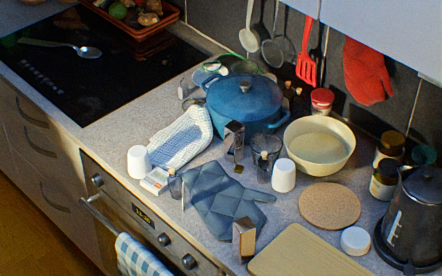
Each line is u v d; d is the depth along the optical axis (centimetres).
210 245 158.3
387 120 179.4
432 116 166.8
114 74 207.4
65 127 189.8
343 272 150.6
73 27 227.2
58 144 208.1
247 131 179.2
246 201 167.5
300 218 164.5
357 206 166.1
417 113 170.1
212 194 169.3
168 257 179.2
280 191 170.7
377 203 168.2
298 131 179.5
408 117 173.2
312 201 167.4
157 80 205.1
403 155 181.0
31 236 274.2
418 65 119.1
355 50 166.3
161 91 202.1
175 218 164.6
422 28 114.5
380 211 166.2
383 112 179.1
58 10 236.5
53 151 215.3
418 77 164.0
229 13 208.2
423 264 151.5
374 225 162.8
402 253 150.5
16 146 245.0
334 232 161.2
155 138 184.1
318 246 156.1
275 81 194.0
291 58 196.6
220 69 208.7
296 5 135.0
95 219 210.4
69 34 224.0
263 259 153.3
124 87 202.6
